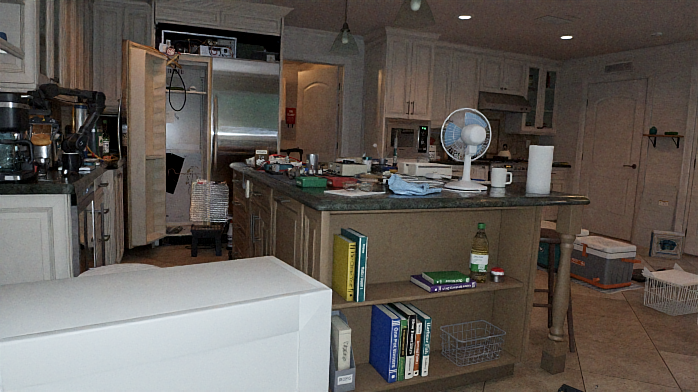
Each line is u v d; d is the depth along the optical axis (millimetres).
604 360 2363
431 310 2135
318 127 6053
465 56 5864
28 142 1757
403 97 5287
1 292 951
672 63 5055
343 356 1779
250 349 996
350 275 1753
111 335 823
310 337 1074
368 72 5575
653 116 5286
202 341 924
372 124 5483
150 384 880
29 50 2283
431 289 1894
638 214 5459
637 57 5457
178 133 4764
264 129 4610
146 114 3972
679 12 3881
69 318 843
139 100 3717
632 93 5531
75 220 1952
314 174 2482
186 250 4306
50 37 2610
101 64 4292
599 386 2094
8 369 733
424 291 1916
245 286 1084
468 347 2226
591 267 3674
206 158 4550
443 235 2106
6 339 739
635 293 3518
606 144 5892
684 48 4910
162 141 4112
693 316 3032
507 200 1913
